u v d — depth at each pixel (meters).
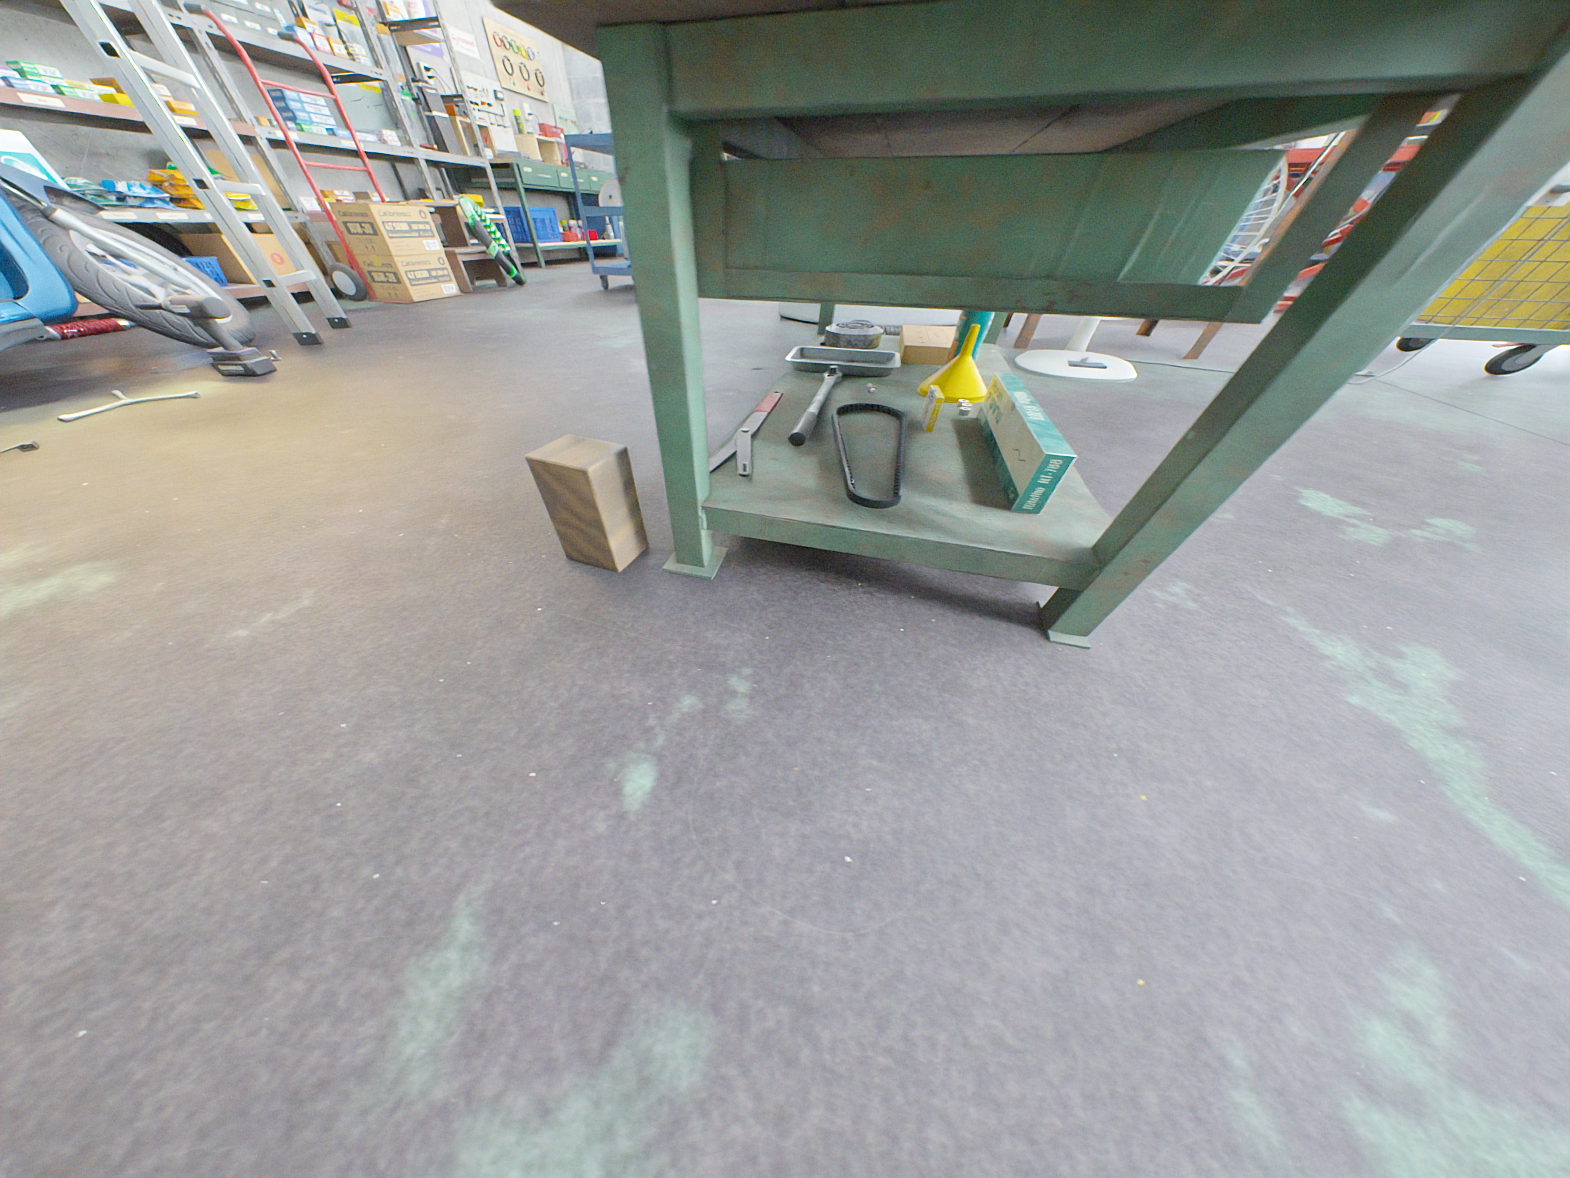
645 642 0.481
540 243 4.256
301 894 0.300
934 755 0.381
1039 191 0.290
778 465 0.590
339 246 2.428
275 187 2.551
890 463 0.597
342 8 2.522
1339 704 0.425
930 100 0.243
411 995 0.261
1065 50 0.219
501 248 3.105
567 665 0.456
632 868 0.313
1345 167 0.245
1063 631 0.488
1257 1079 0.238
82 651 0.465
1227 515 0.701
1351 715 0.416
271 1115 0.226
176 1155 0.216
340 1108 0.228
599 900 0.298
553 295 2.686
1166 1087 0.235
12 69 1.553
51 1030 0.249
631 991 0.263
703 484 0.497
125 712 0.409
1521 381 1.330
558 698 0.424
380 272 2.326
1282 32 0.200
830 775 0.367
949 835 0.332
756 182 0.325
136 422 0.983
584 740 0.390
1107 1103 0.231
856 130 0.536
